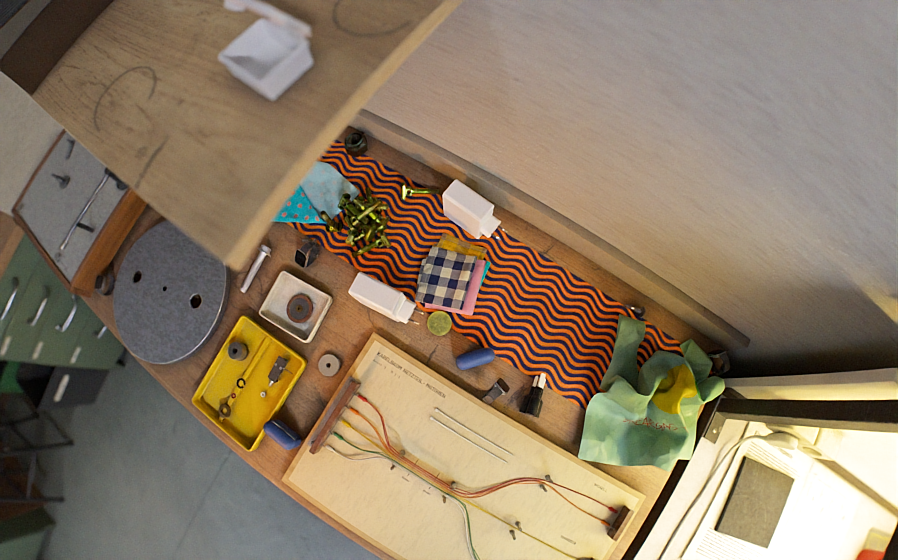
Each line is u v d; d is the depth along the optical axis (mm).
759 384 543
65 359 1080
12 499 1014
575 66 355
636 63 309
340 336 661
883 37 147
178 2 312
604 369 648
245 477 1347
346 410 618
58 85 296
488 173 656
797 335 494
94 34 311
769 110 261
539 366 650
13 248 732
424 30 303
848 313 378
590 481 594
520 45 369
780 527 574
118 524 1280
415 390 625
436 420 613
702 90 290
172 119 277
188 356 641
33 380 1178
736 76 256
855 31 160
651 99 336
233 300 673
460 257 674
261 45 289
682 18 243
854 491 580
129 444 1358
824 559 552
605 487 591
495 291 676
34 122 631
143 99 284
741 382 594
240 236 254
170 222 685
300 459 601
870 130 205
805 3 170
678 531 582
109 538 1263
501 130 529
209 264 667
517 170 601
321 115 274
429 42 436
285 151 268
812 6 169
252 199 260
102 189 649
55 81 298
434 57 458
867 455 469
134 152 272
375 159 729
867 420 312
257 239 272
